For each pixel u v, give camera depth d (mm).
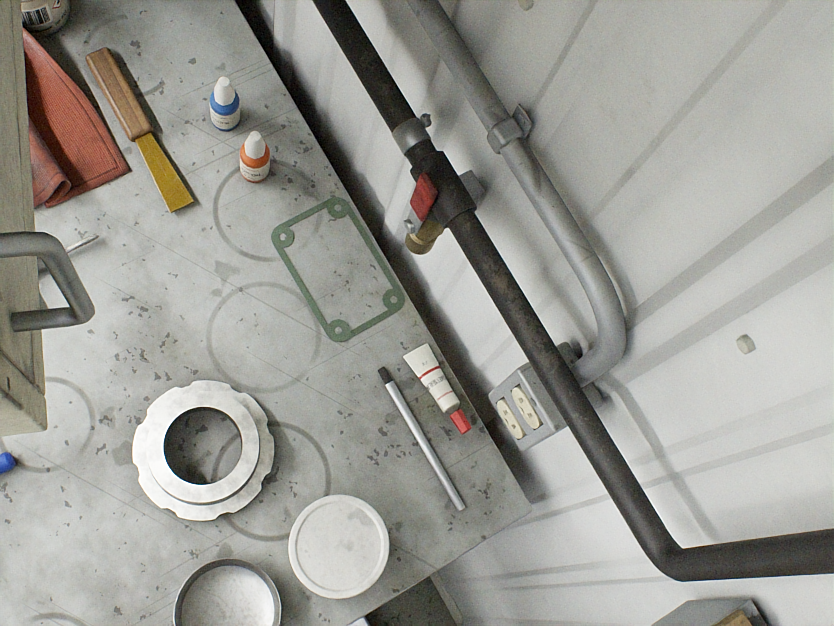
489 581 1460
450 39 689
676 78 525
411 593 1845
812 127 454
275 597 928
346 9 784
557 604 1205
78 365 977
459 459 1007
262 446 969
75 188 1018
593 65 588
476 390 1090
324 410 1000
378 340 1026
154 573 939
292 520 969
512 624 1449
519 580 1302
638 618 973
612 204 639
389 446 1000
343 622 952
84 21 1067
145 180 1033
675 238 598
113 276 1003
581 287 742
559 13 595
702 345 628
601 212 657
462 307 1001
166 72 1066
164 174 1028
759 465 636
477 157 797
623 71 565
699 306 595
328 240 1045
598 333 684
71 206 1015
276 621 921
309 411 997
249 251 1030
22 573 923
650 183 589
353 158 1087
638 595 943
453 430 1013
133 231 1018
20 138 590
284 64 1134
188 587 925
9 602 915
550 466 992
